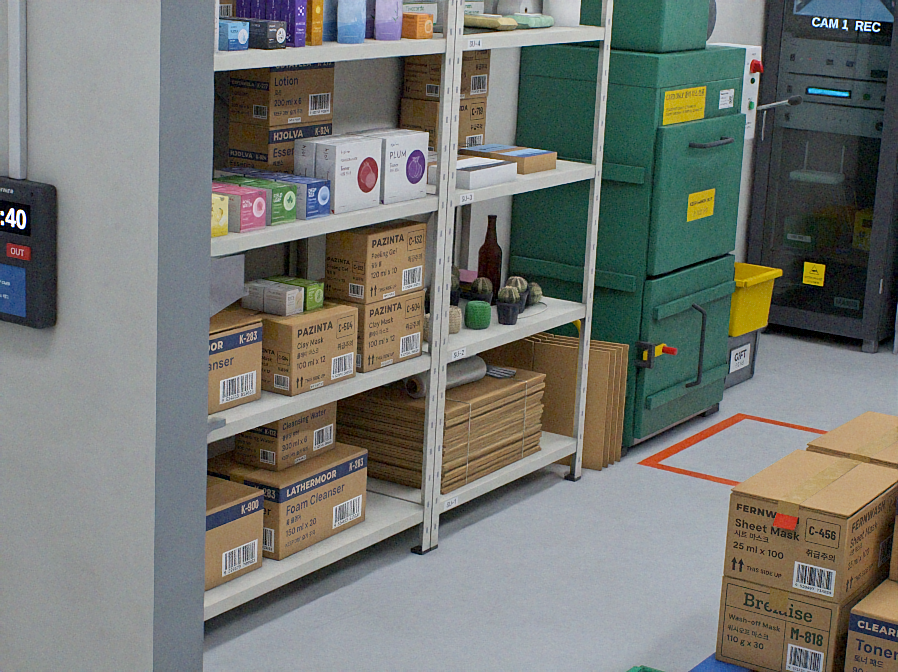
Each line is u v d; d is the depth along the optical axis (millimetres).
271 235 4241
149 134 2225
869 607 3895
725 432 6360
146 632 2374
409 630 4524
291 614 4587
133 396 2315
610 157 5885
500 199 6056
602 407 5817
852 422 4560
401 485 5209
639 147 5822
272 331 4456
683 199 5984
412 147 4716
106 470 2363
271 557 4586
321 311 4572
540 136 6013
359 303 4678
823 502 3932
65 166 2311
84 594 2425
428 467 4989
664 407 6132
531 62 5984
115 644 2409
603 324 6004
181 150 2256
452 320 5158
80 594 2429
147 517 2337
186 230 2289
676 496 5648
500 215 6073
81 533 2408
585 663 4381
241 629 4480
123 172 2259
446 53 4721
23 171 2341
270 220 4288
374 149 4575
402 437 5183
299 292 4531
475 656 4390
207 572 4352
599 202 5935
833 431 4472
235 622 4520
